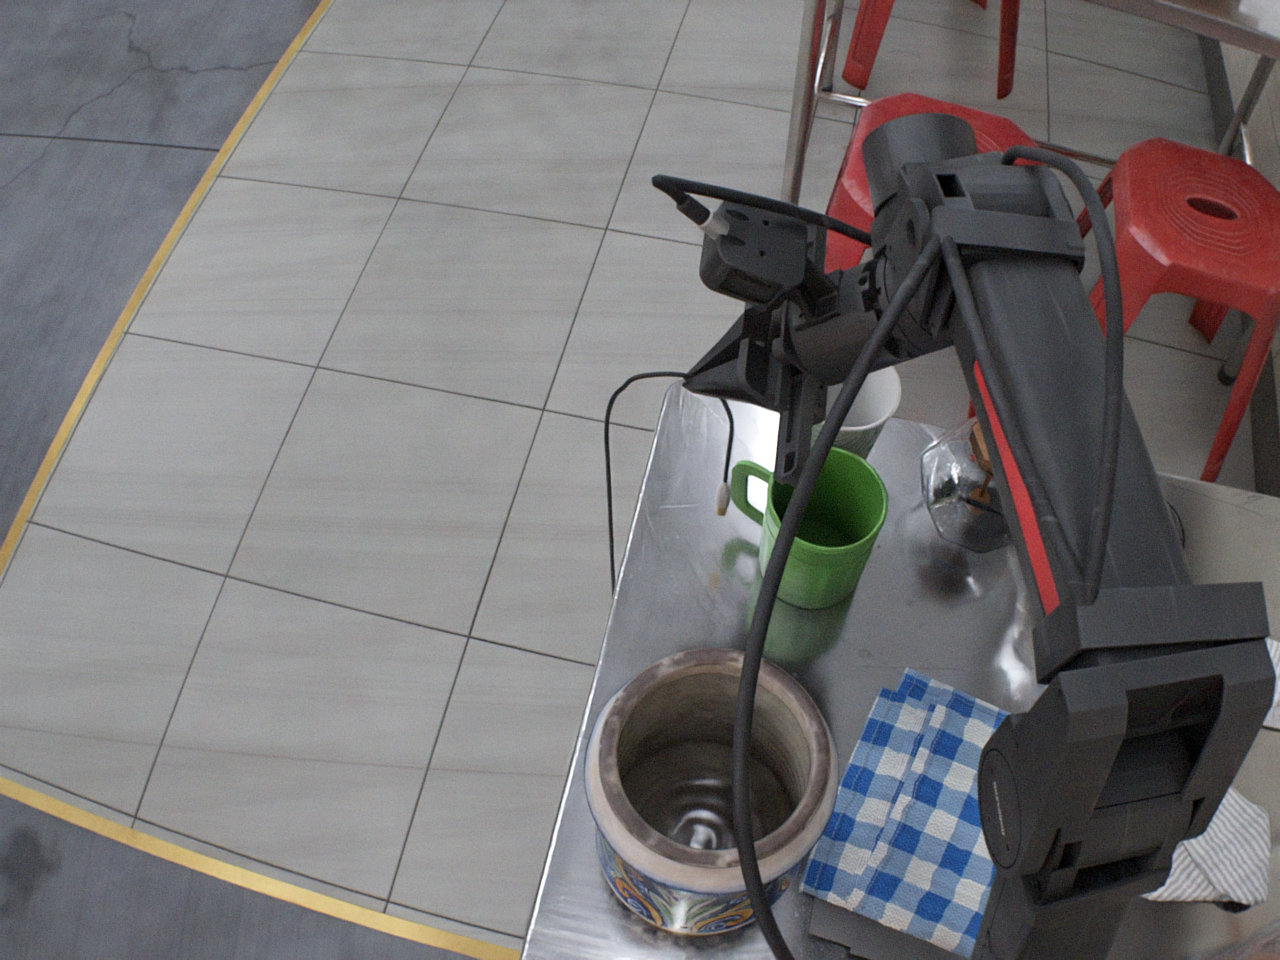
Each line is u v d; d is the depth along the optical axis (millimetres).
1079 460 413
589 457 1800
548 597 1681
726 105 2209
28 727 1555
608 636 843
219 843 1484
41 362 1894
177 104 2236
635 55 2287
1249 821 752
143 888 1444
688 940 734
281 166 2127
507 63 2274
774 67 2273
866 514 833
